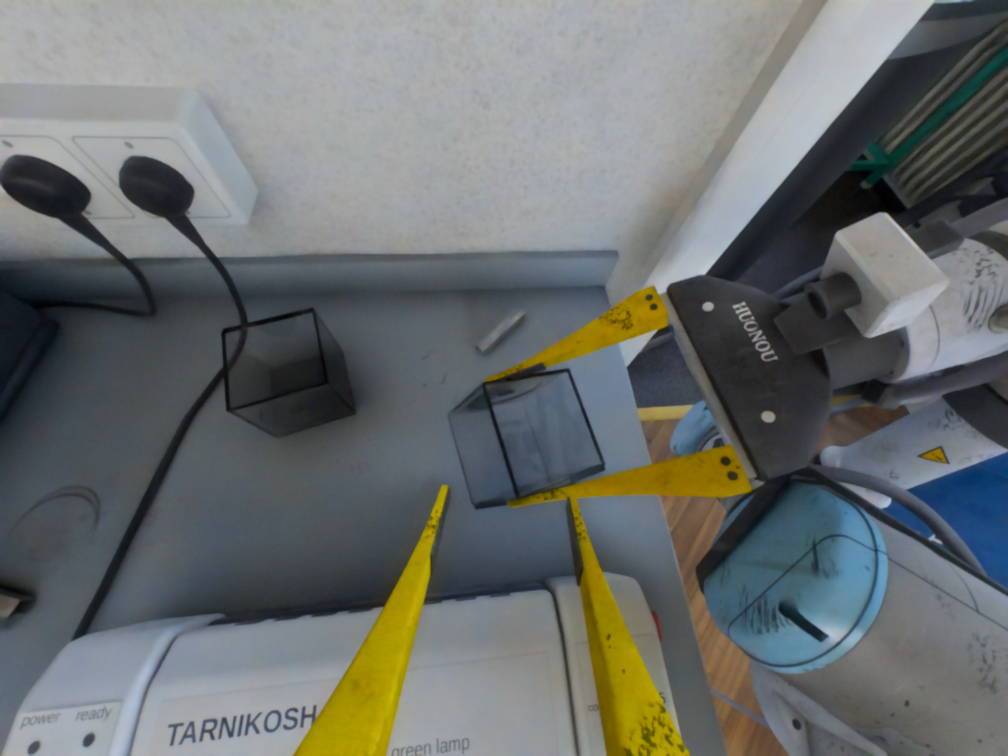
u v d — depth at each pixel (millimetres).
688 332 214
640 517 333
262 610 284
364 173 306
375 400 365
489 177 319
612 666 115
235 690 204
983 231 162
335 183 312
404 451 345
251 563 297
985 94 1516
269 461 333
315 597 290
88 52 221
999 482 701
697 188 337
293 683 206
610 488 203
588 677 214
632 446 362
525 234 382
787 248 1797
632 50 244
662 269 417
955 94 1629
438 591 297
